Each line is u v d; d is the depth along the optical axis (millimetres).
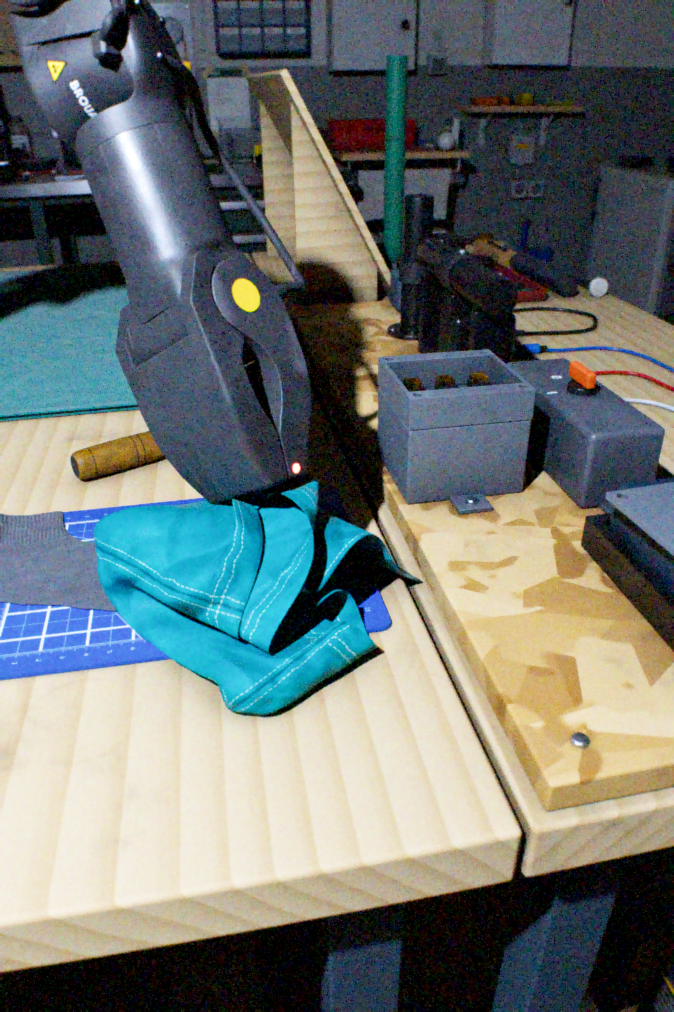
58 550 499
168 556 404
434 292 772
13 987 955
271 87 994
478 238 1416
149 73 382
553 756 326
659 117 3032
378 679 396
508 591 432
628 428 492
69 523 534
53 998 929
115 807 327
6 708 379
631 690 360
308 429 423
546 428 547
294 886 301
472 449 508
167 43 403
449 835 313
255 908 304
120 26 368
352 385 723
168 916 296
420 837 312
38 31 384
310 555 392
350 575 474
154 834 315
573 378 555
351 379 737
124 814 323
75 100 392
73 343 898
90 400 734
